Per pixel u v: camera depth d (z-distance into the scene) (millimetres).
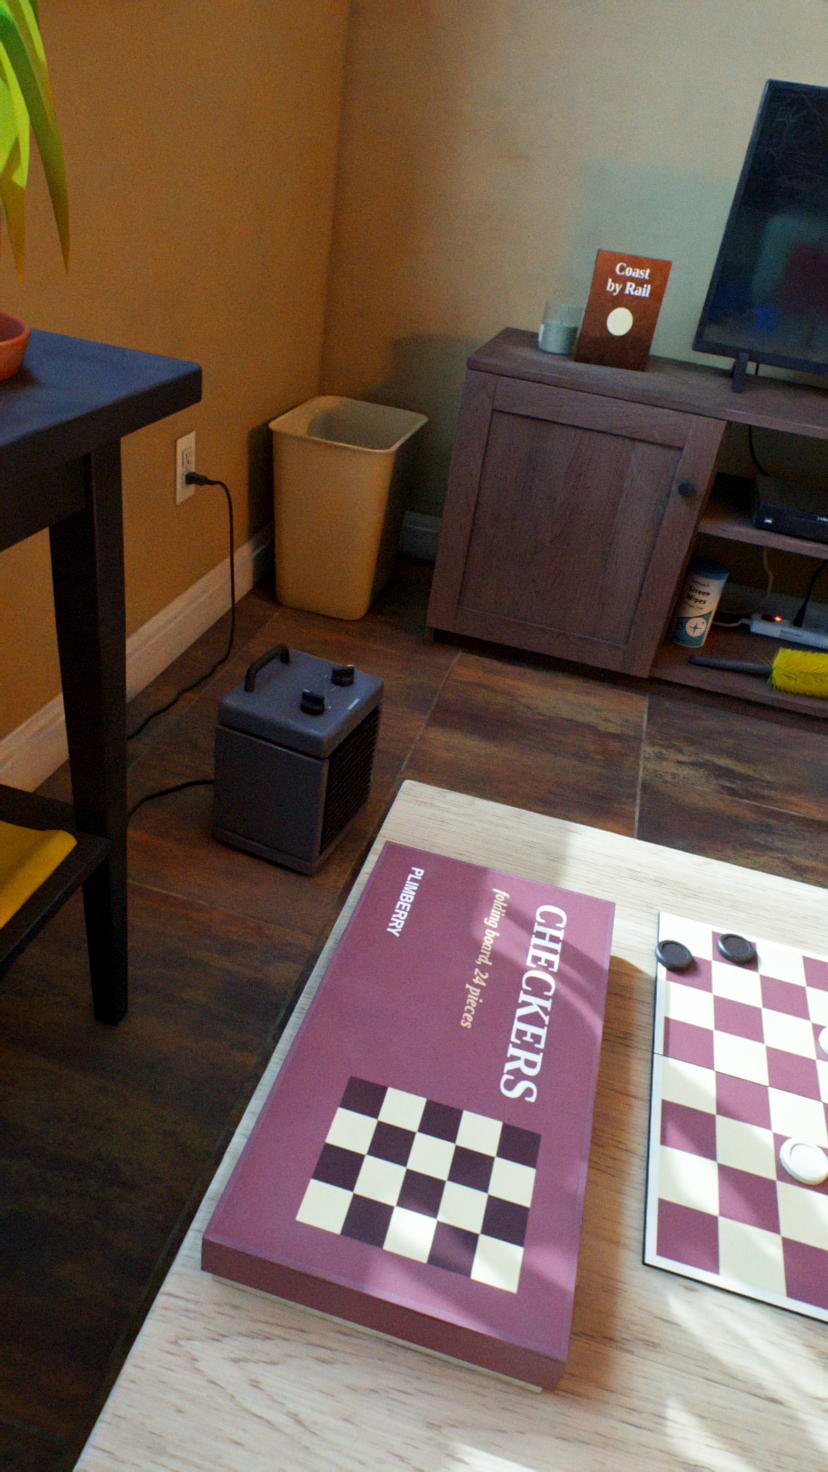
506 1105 472
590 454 1706
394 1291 389
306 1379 391
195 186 1457
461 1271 400
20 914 825
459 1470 372
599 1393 403
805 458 2072
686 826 1568
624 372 1758
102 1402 769
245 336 1775
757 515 1726
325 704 1260
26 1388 770
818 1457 394
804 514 1704
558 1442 385
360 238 2070
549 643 1902
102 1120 977
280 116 1685
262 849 1330
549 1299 395
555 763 1675
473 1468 373
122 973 1051
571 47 1811
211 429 1732
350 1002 513
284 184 1774
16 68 578
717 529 1730
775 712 1905
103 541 762
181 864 1319
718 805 1635
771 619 2105
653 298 1715
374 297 2124
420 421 2082
